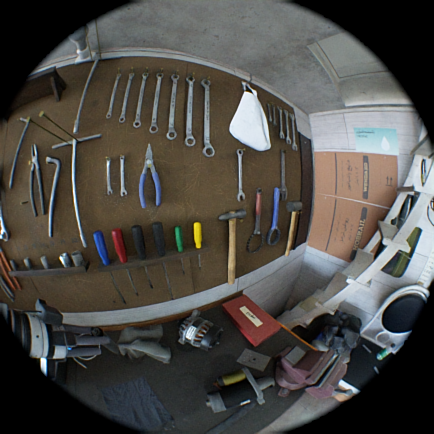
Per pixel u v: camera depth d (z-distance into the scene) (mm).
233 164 476
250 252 578
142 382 183
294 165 658
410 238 203
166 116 333
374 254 467
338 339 356
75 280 280
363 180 522
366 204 527
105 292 342
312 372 127
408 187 143
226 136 439
